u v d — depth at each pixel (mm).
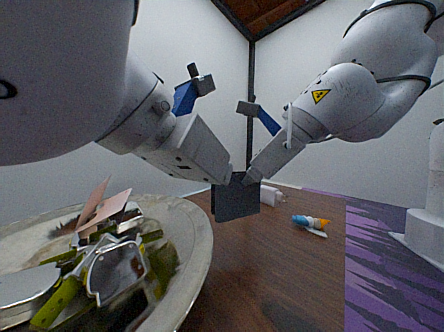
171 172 184
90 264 166
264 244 289
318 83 193
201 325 158
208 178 150
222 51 707
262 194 495
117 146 101
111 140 96
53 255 217
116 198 304
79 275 157
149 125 100
